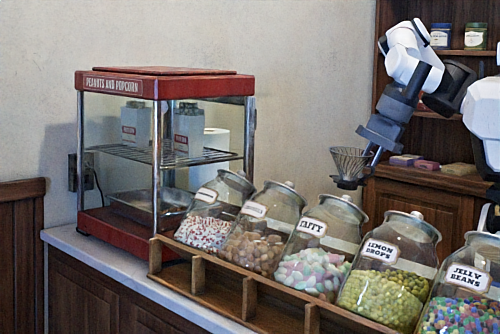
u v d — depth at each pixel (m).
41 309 1.926
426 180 2.715
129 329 1.564
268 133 2.544
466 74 1.922
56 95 1.905
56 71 1.898
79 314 1.748
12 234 1.843
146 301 1.511
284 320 1.263
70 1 1.910
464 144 2.891
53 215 1.931
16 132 1.830
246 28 2.413
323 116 2.771
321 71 2.736
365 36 2.930
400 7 3.033
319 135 2.763
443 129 2.966
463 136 2.893
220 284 1.447
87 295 1.708
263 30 2.476
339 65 2.817
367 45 2.946
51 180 1.917
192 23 2.234
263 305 1.334
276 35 2.528
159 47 2.146
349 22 2.840
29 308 1.899
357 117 2.940
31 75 1.846
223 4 2.325
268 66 2.512
